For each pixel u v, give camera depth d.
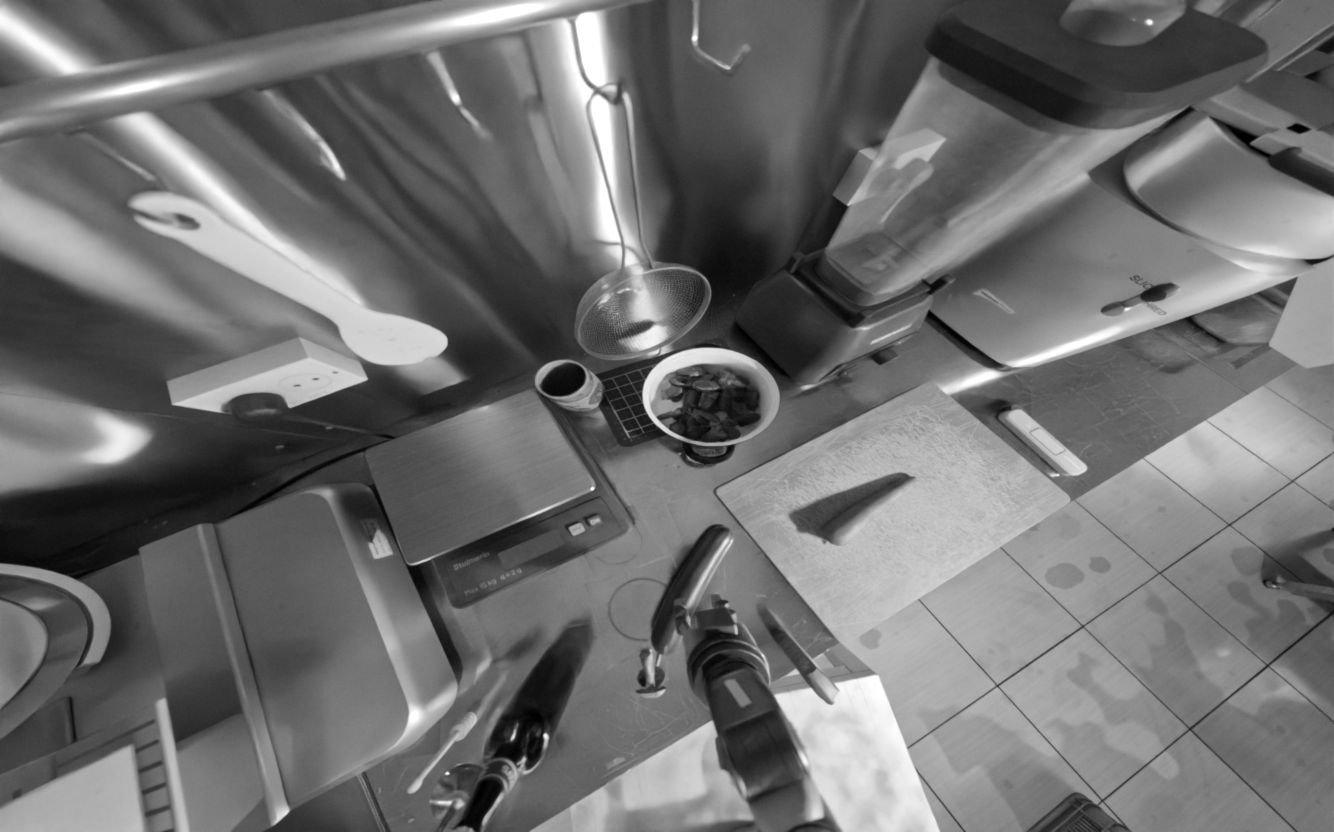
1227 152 0.336
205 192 0.221
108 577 0.434
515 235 0.353
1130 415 0.611
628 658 0.475
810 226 0.597
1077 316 0.497
